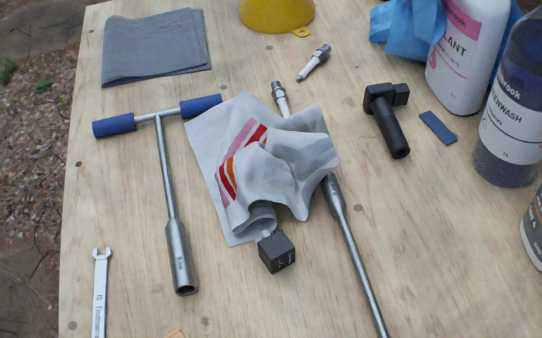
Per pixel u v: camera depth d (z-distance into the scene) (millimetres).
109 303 480
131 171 590
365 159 589
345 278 492
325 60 709
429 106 643
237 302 479
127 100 671
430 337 447
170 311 475
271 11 742
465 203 543
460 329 449
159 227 538
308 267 502
